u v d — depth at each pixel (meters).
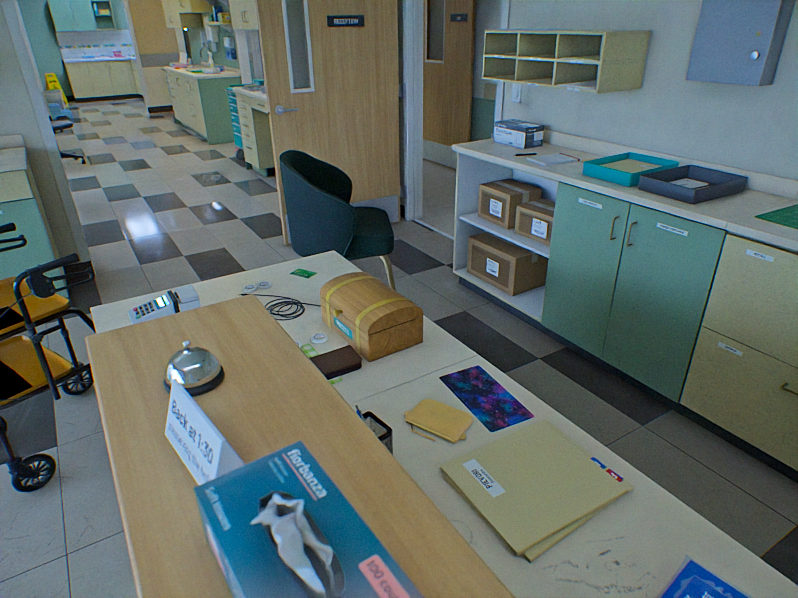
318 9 3.637
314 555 0.490
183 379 0.771
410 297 3.408
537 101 3.131
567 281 2.652
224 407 0.758
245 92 5.626
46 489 2.055
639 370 2.419
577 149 2.954
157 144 7.766
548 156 2.782
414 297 3.407
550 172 2.553
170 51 10.200
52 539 1.856
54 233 3.565
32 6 11.276
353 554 0.461
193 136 8.255
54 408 2.486
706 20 2.160
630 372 2.465
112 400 0.777
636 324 2.369
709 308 2.063
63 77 12.007
